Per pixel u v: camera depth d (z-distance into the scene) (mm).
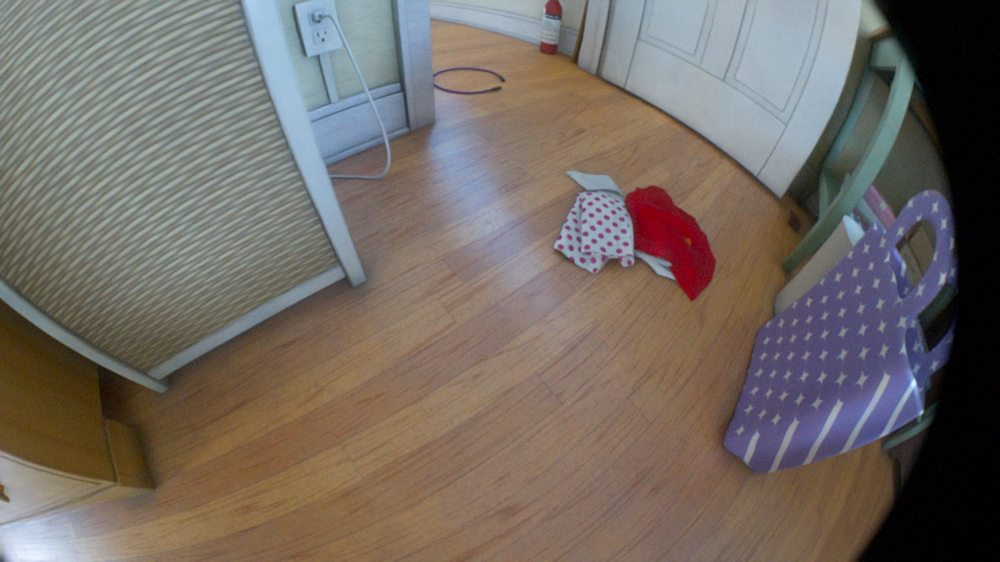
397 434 360
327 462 338
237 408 377
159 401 373
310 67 511
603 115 802
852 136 287
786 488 199
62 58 80
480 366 408
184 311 328
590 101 858
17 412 115
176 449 330
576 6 972
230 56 181
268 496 306
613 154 677
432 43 1271
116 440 275
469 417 369
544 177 624
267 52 191
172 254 271
